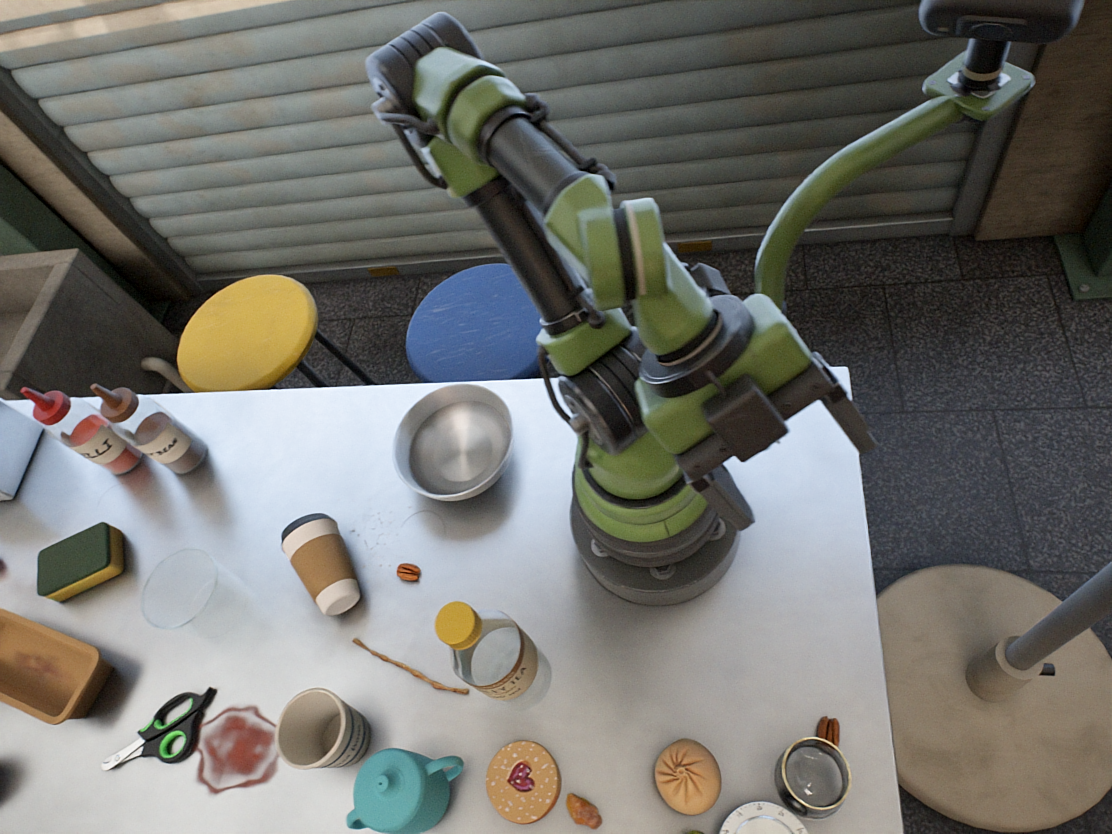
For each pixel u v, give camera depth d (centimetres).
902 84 174.2
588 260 37.8
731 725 70.3
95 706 85.7
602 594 79.3
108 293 217.9
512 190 51.3
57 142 209.7
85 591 93.9
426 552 86.3
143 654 87.7
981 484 173.3
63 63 191.6
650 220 37.5
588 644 77.0
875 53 168.3
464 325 142.3
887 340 197.2
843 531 77.1
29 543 99.7
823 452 81.8
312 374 158.3
